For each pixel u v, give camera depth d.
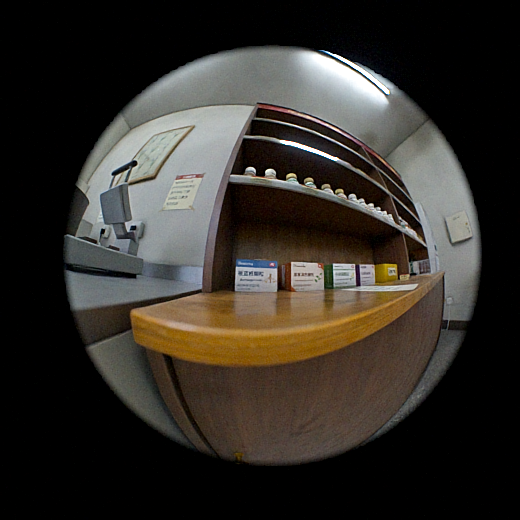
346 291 0.256
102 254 0.106
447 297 0.467
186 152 0.554
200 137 0.607
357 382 0.087
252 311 0.112
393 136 0.812
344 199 0.344
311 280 0.335
